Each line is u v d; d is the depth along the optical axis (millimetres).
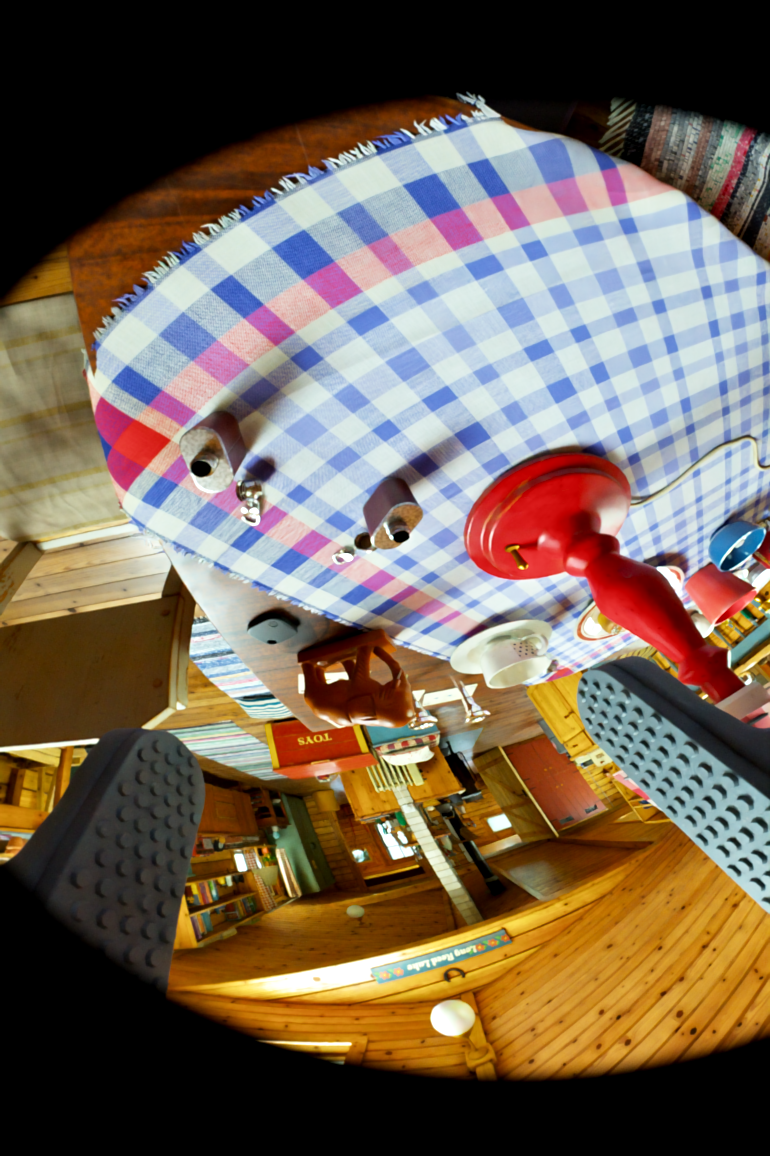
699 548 491
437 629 387
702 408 264
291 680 357
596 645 636
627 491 306
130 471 124
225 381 120
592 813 4346
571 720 2261
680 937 695
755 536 465
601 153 60
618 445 270
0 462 163
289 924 1558
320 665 330
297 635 302
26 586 525
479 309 142
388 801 2328
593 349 186
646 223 105
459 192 75
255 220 58
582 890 1415
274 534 212
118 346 74
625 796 2105
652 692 54
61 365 146
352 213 71
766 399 278
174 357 95
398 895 2611
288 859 2656
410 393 175
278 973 646
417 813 2258
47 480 222
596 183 78
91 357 70
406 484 218
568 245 115
